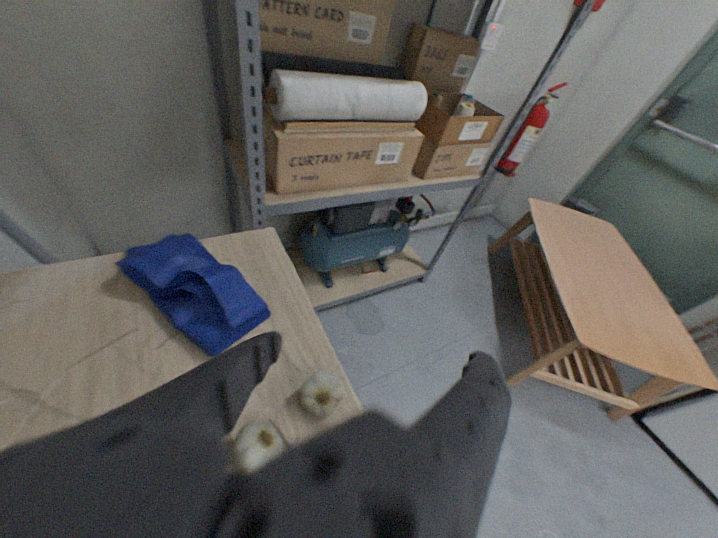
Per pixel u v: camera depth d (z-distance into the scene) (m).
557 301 1.605
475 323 1.589
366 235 1.303
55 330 0.330
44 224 0.753
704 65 1.377
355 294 1.432
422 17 1.030
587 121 1.731
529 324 1.474
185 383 0.071
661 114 1.502
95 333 0.337
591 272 1.355
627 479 1.183
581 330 1.081
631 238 1.770
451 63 1.051
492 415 0.061
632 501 1.130
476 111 1.137
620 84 1.567
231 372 0.077
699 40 1.305
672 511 1.133
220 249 0.462
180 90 0.860
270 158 0.806
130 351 0.332
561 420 1.303
